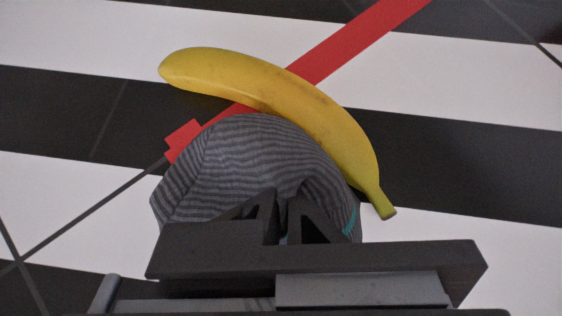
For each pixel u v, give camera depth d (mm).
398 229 183
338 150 167
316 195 136
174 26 224
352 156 166
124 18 226
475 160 193
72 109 208
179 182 159
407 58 212
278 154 135
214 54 184
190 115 205
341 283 72
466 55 212
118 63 217
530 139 195
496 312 62
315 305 69
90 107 208
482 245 180
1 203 193
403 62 212
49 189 194
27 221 189
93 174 196
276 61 214
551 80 206
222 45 218
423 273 72
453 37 216
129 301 80
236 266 76
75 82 214
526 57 210
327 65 212
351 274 74
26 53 220
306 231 126
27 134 204
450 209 185
